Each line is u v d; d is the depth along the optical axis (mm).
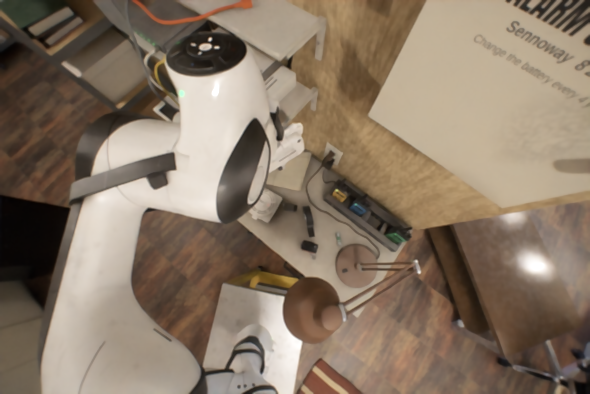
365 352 1505
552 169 228
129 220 205
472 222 1325
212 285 1614
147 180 160
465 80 218
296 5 380
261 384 493
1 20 803
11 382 1038
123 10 755
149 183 160
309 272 805
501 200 312
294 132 372
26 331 1274
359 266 745
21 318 1312
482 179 306
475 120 245
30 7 939
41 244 1393
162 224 1732
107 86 1318
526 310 1186
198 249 1684
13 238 1250
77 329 147
